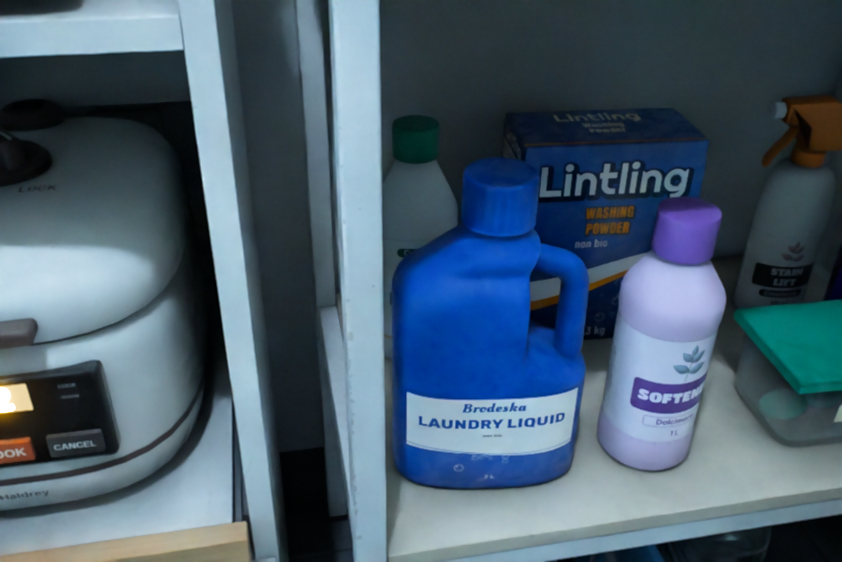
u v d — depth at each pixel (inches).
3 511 24.43
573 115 33.69
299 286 38.91
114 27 16.41
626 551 34.87
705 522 28.30
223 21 20.80
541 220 32.42
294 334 40.29
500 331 24.69
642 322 26.28
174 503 24.79
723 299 26.25
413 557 26.14
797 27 37.03
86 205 22.47
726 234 42.41
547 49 35.20
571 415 27.22
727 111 38.59
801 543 44.81
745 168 40.49
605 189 32.04
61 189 23.07
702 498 28.15
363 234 19.56
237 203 18.96
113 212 22.57
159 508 24.61
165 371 23.80
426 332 24.82
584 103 36.89
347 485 28.54
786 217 34.93
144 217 22.90
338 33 16.97
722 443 30.49
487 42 34.51
